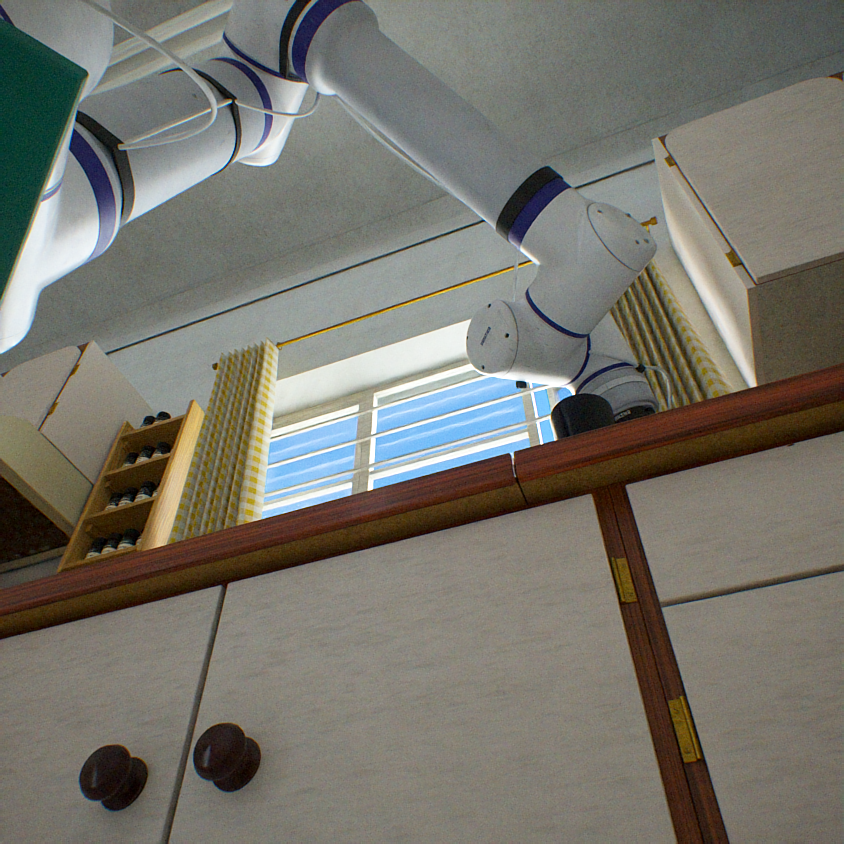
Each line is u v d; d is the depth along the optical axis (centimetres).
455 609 71.4
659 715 59.0
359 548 84.5
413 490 81.0
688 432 72.4
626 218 88.6
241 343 252.9
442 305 221.9
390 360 221.0
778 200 140.9
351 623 75.0
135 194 76.8
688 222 164.5
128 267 272.3
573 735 58.6
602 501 76.3
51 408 199.0
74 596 91.3
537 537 73.9
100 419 215.3
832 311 132.5
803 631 57.7
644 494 72.7
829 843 47.6
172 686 77.9
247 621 80.5
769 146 155.5
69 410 203.9
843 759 50.6
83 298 281.5
